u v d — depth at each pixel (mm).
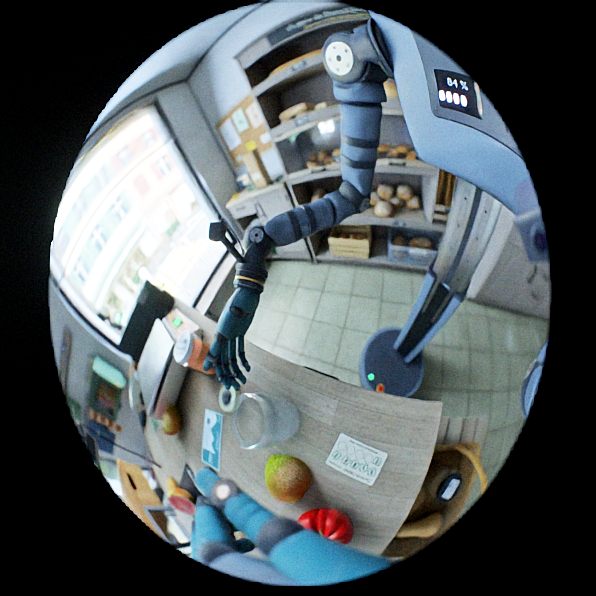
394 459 134
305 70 427
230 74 553
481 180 51
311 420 220
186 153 959
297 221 273
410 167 614
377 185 1082
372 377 771
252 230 259
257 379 296
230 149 1264
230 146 1233
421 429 141
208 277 1559
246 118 950
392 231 1344
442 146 72
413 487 88
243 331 289
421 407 160
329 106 547
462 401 519
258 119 946
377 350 844
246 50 263
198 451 224
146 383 280
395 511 73
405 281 1218
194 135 936
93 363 333
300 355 1246
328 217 295
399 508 74
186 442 242
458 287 256
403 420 163
